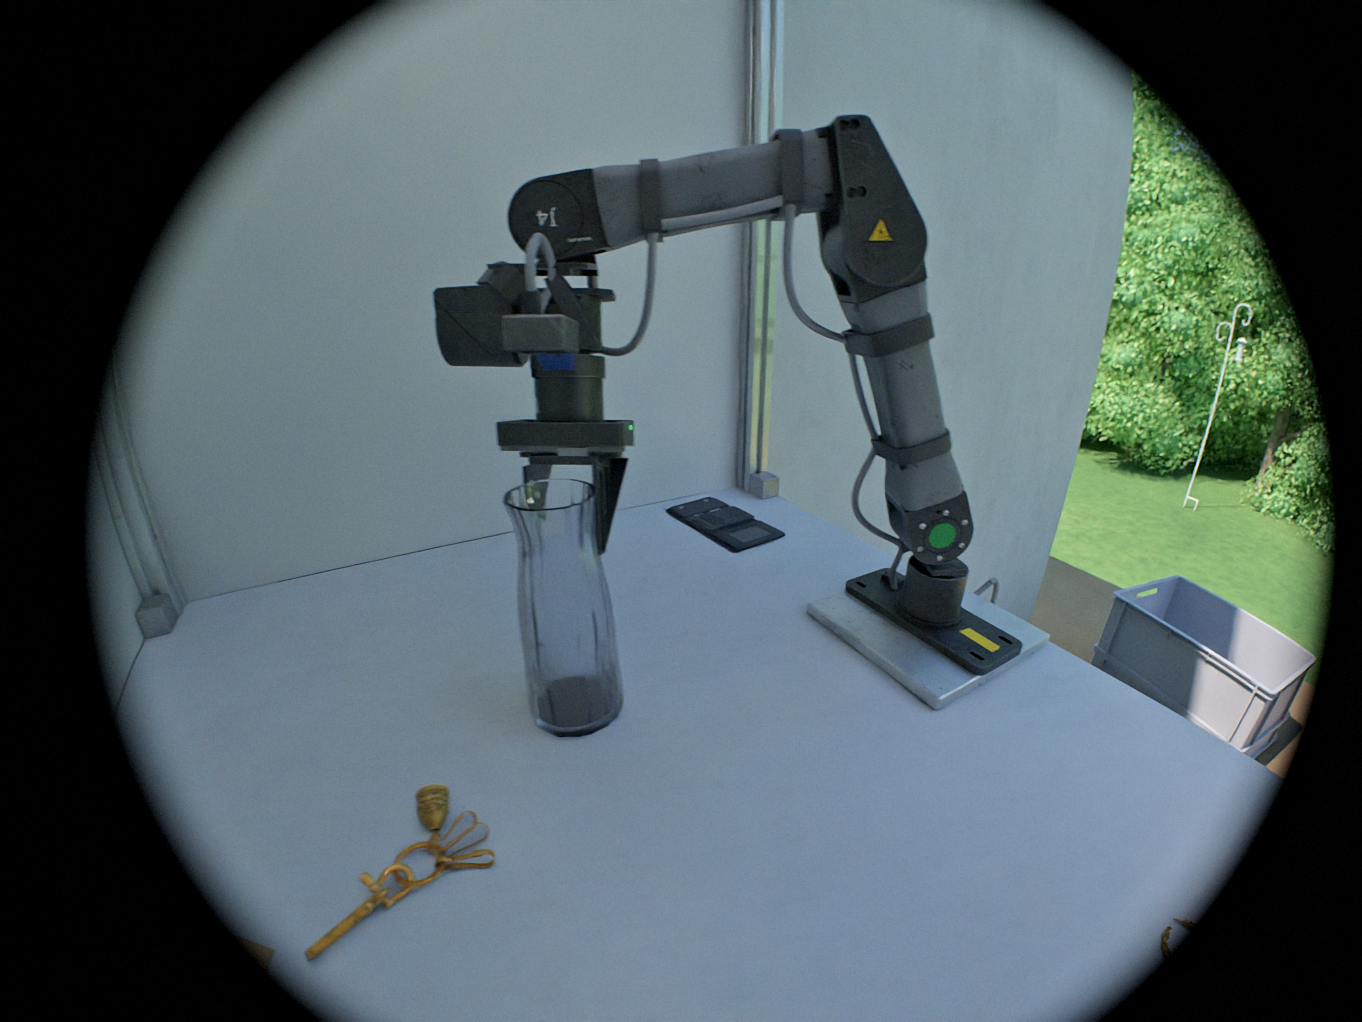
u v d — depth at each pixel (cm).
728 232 80.8
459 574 69.4
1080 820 36.3
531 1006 26.1
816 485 124.2
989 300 129.8
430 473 72.3
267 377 58.4
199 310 52.0
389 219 58.9
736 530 80.7
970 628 54.5
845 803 38.8
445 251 63.4
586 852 35.1
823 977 27.9
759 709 47.8
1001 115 110.3
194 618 58.2
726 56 70.2
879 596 60.2
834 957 28.9
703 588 66.5
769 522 84.8
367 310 61.4
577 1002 26.5
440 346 40.8
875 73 92.6
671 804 38.8
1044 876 32.6
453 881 32.6
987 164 113.6
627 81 65.6
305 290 57.2
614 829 36.8
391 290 62.0
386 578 68.2
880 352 43.1
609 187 36.9
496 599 64.0
